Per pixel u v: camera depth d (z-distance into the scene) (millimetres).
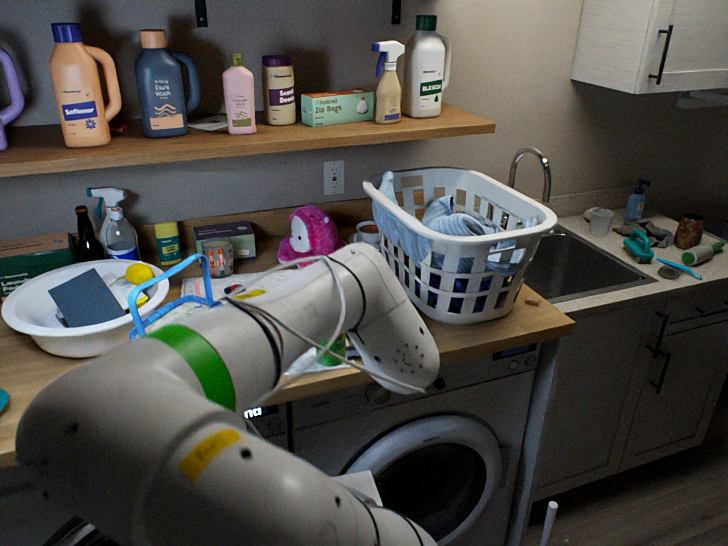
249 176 1815
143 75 1367
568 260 2205
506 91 2024
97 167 1305
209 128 1527
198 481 413
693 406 2228
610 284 2024
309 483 416
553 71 2059
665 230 2187
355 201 1971
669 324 1940
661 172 2466
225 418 479
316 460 1449
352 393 1391
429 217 1710
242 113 1458
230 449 432
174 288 1593
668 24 1764
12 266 1476
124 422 446
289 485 404
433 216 1703
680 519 2159
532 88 2057
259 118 1647
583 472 2137
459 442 1553
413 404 1491
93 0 1472
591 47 1981
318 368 1276
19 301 1325
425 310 1467
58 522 1247
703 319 1997
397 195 2021
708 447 2491
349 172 1935
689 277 1893
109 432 443
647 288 1823
